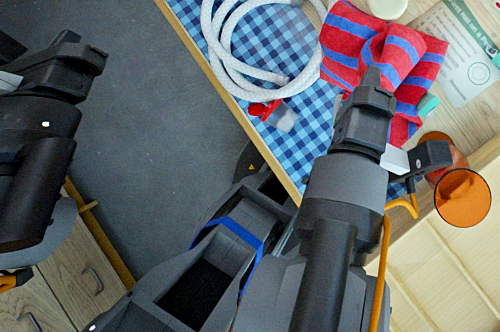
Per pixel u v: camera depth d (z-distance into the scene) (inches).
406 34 17.75
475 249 18.72
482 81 21.45
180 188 49.49
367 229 9.56
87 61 13.95
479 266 18.64
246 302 8.12
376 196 10.40
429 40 21.20
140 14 51.64
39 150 10.69
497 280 18.58
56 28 51.45
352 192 9.95
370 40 17.36
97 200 49.34
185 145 50.00
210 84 50.75
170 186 49.51
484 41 21.67
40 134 11.44
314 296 7.34
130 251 48.75
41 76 12.62
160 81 50.79
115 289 43.47
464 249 18.72
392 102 12.43
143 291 15.71
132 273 48.49
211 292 19.24
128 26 51.48
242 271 19.68
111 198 49.36
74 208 11.98
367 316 8.22
